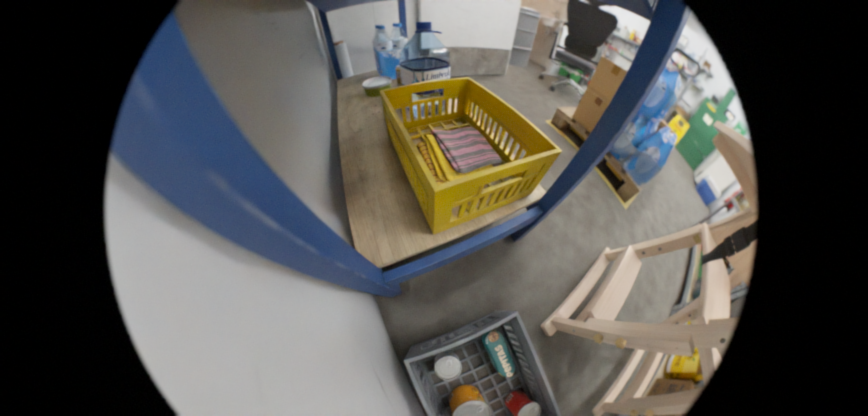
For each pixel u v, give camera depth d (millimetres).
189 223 62
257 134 180
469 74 1480
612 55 1334
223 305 73
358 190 466
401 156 465
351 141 578
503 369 360
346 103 744
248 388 51
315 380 126
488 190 330
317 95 572
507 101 1236
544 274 575
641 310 425
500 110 431
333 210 470
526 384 368
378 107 699
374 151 545
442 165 459
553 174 830
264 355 87
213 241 85
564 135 1035
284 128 272
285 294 162
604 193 775
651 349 128
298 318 164
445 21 972
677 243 238
